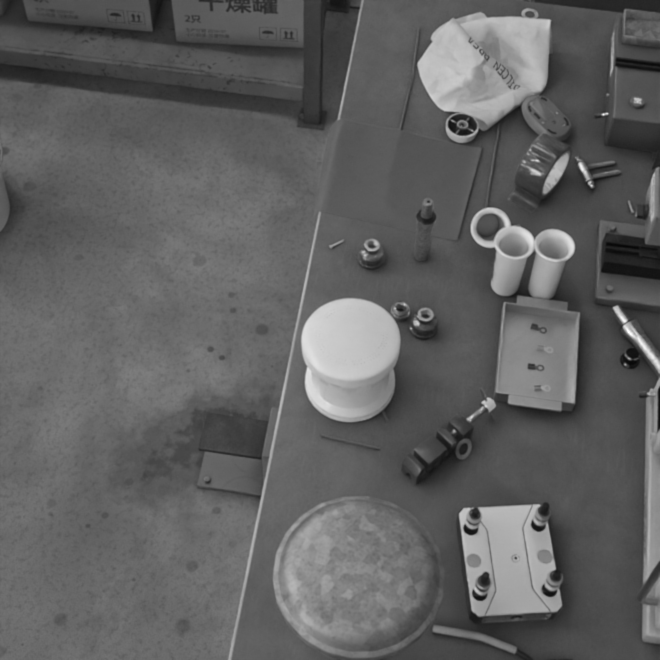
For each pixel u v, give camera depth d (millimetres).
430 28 2304
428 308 1913
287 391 1872
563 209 2076
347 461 1810
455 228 2046
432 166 2120
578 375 1899
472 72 2172
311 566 1484
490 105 2163
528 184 2039
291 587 1479
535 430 1845
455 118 2167
